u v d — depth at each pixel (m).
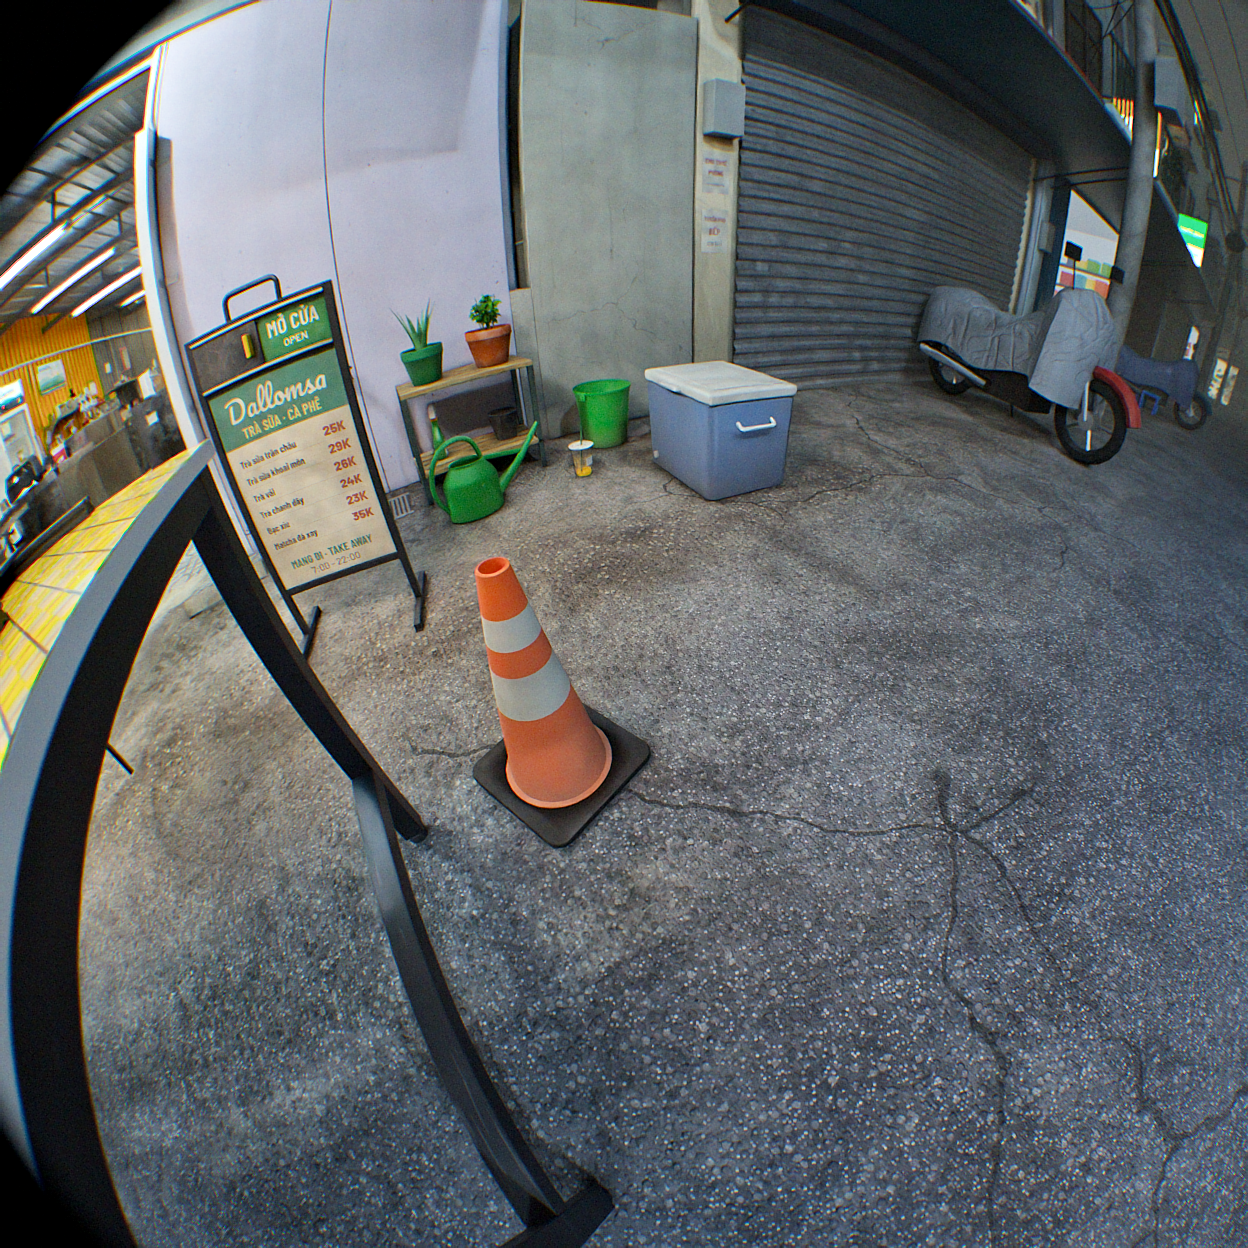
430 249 1.345
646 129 1.432
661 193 1.701
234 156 0.551
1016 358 2.461
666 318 2.166
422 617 1.225
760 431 1.629
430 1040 0.395
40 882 0.051
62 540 0.195
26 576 0.154
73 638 0.105
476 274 1.529
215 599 1.311
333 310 0.705
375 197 1.063
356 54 0.544
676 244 1.923
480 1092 0.365
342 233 1.080
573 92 1.154
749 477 1.737
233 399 0.691
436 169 1.125
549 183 1.421
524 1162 0.318
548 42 0.915
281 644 0.459
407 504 1.759
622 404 1.999
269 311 0.621
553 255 1.659
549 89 1.097
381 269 1.277
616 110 1.303
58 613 0.105
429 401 1.752
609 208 1.637
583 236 1.670
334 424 0.874
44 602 0.115
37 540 0.171
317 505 0.967
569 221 1.589
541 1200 0.290
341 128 0.767
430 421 1.662
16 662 0.078
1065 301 1.932
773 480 1.807
